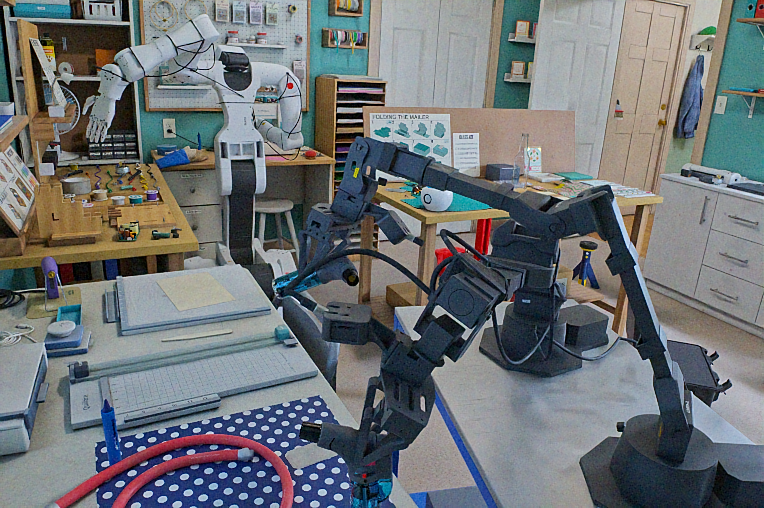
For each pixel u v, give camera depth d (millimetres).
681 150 5587
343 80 3398
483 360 1096
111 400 931
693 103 5232
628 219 5397
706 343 2921
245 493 769
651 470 706
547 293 1044
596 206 685
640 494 723
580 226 677
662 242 3500
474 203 2223
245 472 809
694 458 708
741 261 3003
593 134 4425
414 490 1809
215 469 811
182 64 2191
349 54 3731
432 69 4043
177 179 2963
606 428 900
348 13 3514
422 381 566
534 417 922
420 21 3883
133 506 731
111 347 1129
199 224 3093
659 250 3526
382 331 565
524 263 778
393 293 2615
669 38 5076
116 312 1273
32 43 2004
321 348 1248
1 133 1062
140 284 1416
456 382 1014
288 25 3469
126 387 970
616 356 1135
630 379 1051
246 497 762
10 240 1403
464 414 921
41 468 786
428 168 775
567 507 729
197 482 783
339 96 3771
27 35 1936
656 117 5311
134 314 1253
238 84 2368
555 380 1036
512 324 1097
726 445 780
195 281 1454
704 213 3220
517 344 1088
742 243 3030
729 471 726
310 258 3856
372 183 823
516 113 2805
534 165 2889
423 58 3988
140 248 1542
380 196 2319
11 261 1402
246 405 970
